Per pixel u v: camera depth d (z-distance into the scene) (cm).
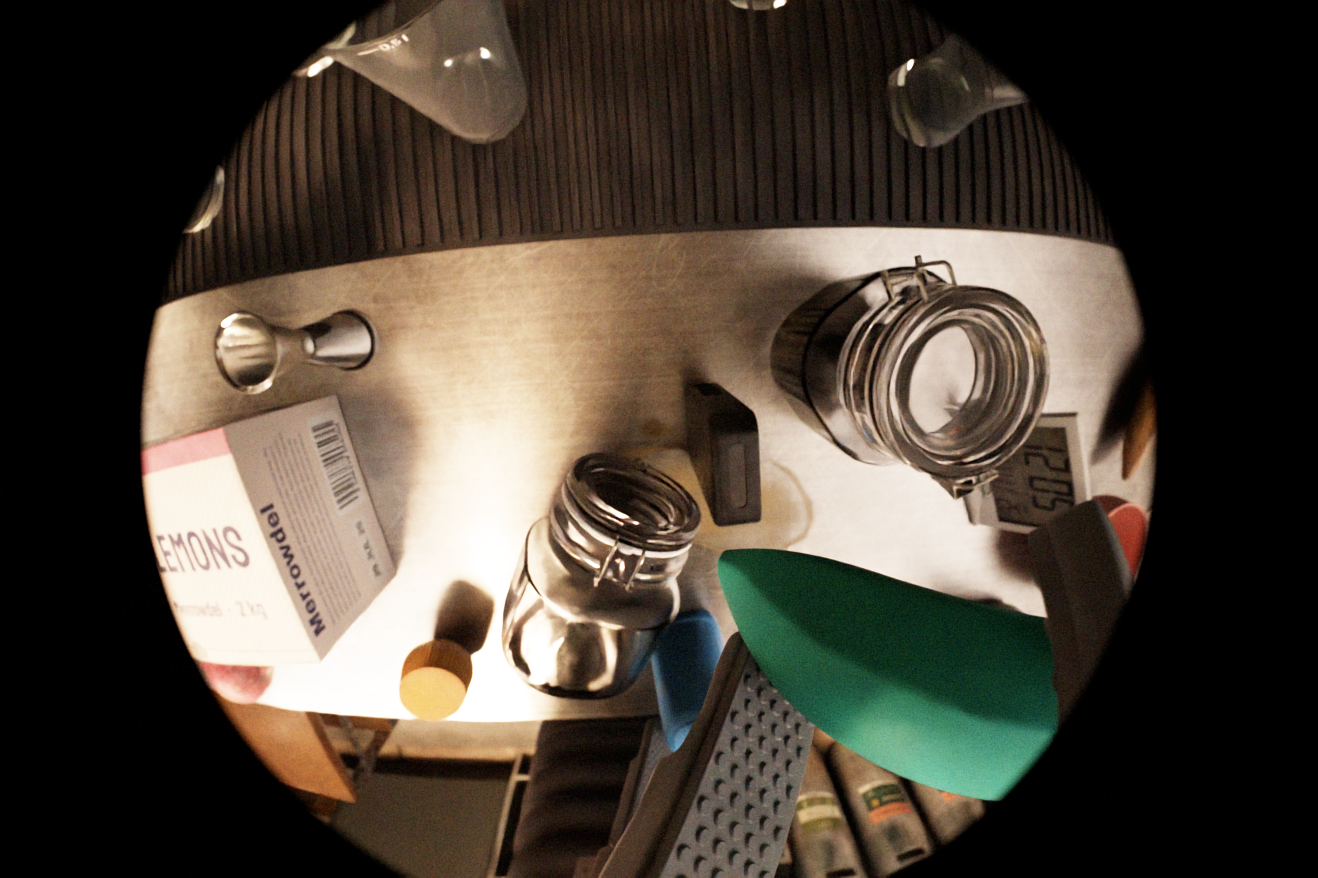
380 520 34.7
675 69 26.7
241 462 22.4
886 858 111.4
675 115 27.4
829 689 6.6
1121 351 32.6
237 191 27.5
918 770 6.0
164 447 21.5
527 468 33.9
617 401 32.7
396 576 36.0
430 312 30.7
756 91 27.1
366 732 153.9
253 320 21.9
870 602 7.2
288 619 24.5
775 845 7.0
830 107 27.7
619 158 28.3
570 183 28.4
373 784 140.8
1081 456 25.8
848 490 35.0
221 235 28.0
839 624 7.0
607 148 28.1
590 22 25.9
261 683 33.9
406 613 37.0
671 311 31.2
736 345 31.9
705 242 30.1
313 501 27.8
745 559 8.8
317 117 26.4
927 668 6.2
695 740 7.9
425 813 131.7
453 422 32.8
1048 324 32.0
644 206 29.2
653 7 25.8
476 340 31.3
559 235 29.5
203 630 24.8
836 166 28.4
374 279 30.0
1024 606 38.9
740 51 26.7
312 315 30.4
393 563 35.6
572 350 31.7
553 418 32.9
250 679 32.9
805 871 113.9
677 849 6.1
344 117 26.8
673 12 25.9
